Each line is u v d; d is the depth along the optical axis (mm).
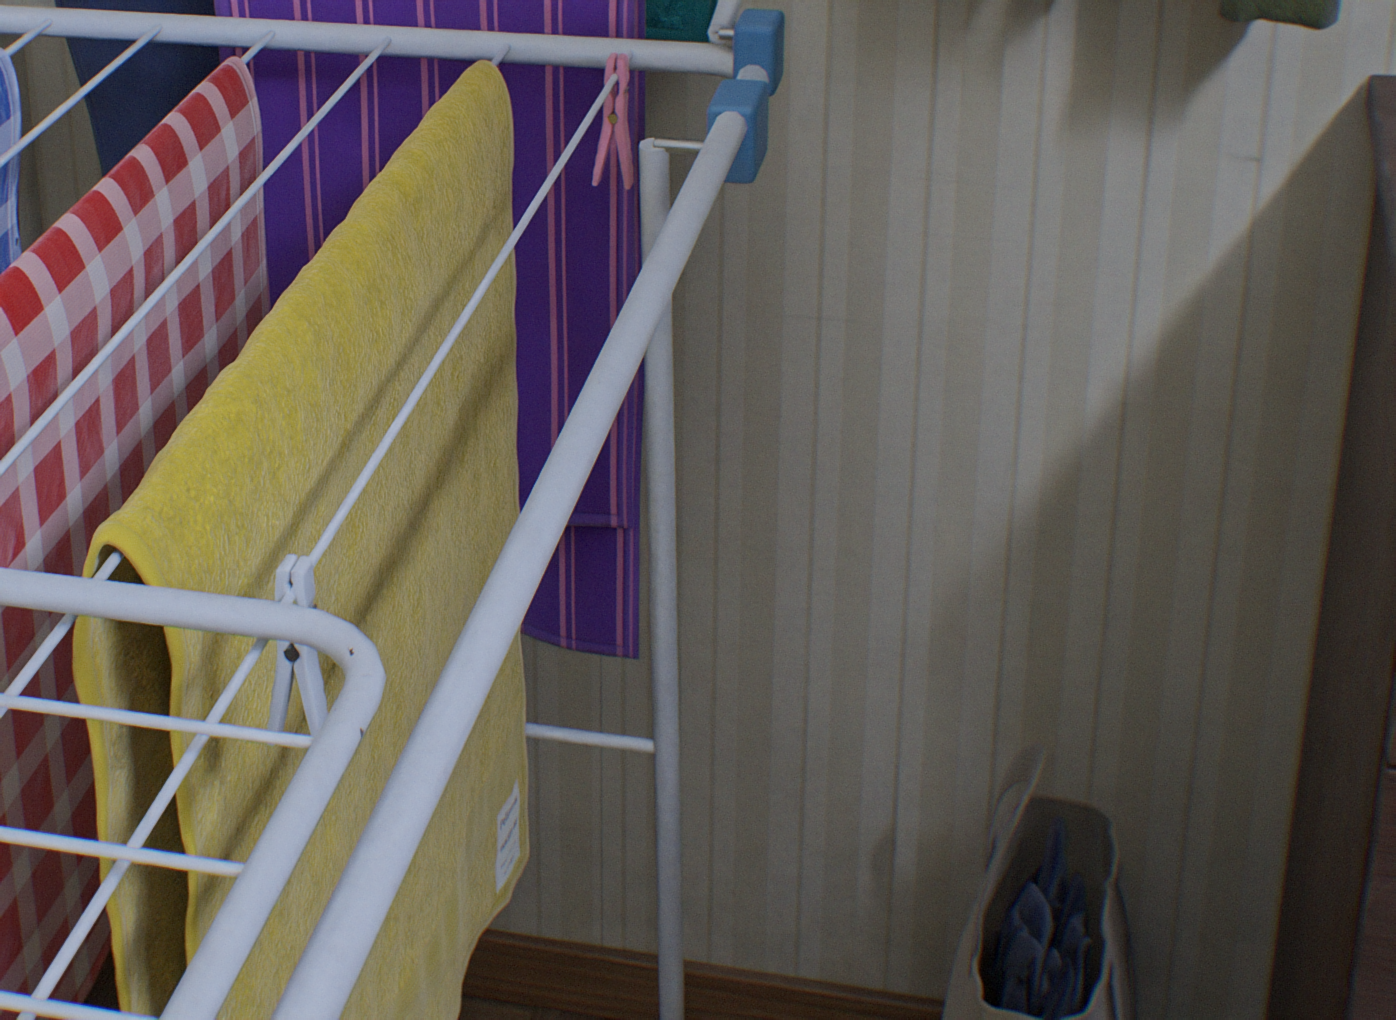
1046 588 1697
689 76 1621
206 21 1355
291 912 996
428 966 1227
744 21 1250
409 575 1135
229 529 891
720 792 1841
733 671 1795
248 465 913
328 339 998
